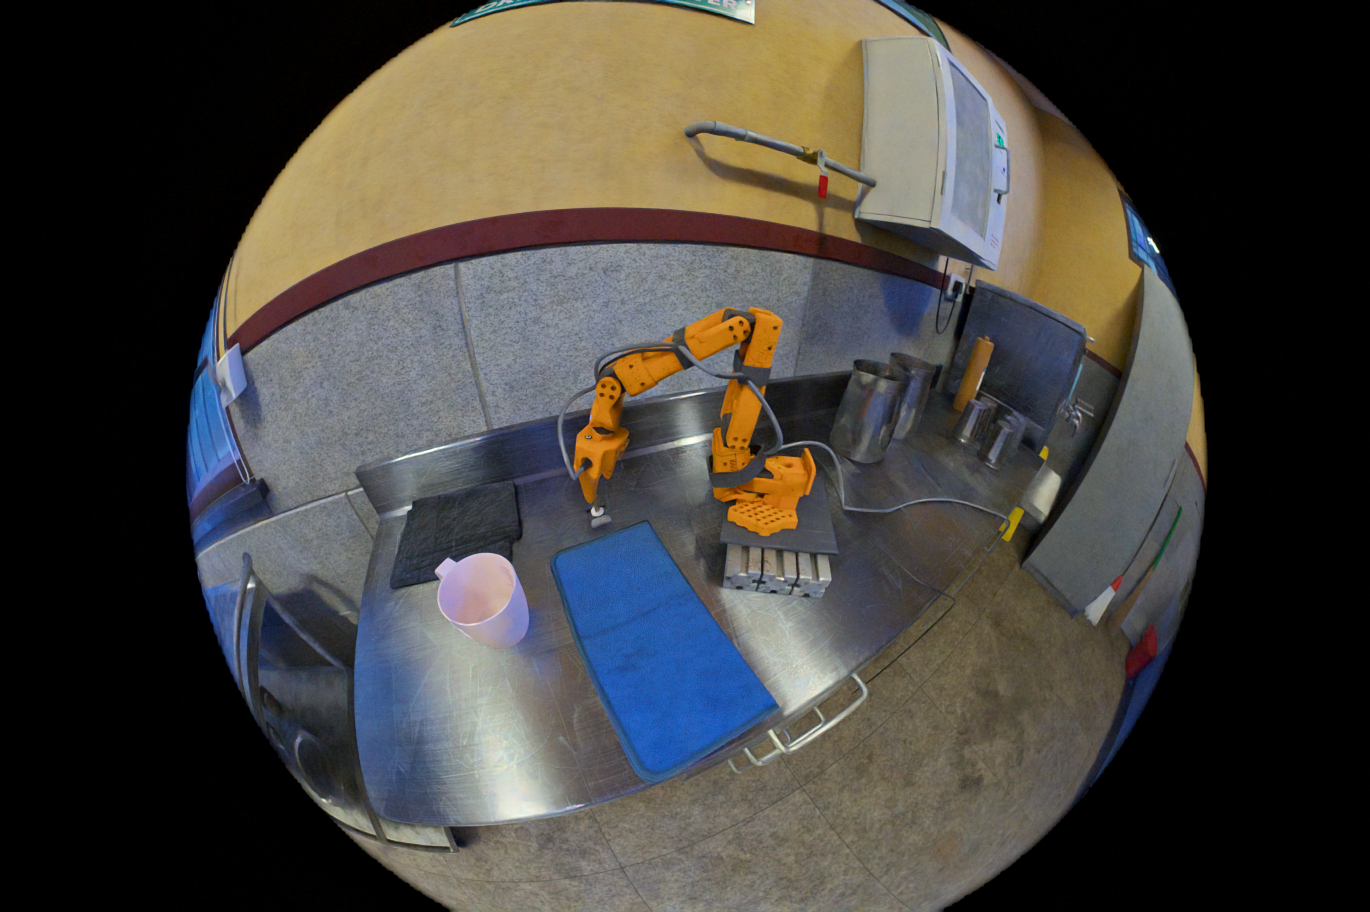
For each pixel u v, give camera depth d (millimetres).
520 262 370
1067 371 612
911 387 651
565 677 290
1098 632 888
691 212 426
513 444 490
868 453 614
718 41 246
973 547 448
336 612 460
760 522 403
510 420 489
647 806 673
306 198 125
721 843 580
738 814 660
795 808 665
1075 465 1270
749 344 307
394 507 431
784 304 602
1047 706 710
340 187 162
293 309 206
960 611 1218
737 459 373
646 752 234
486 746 214
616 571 400
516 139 267
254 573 226
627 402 561
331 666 416
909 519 502
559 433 325
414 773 162
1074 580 1034
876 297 698
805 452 415
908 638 1141
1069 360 596
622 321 488
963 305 904
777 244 516
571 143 303
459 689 254
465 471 471
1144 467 612
